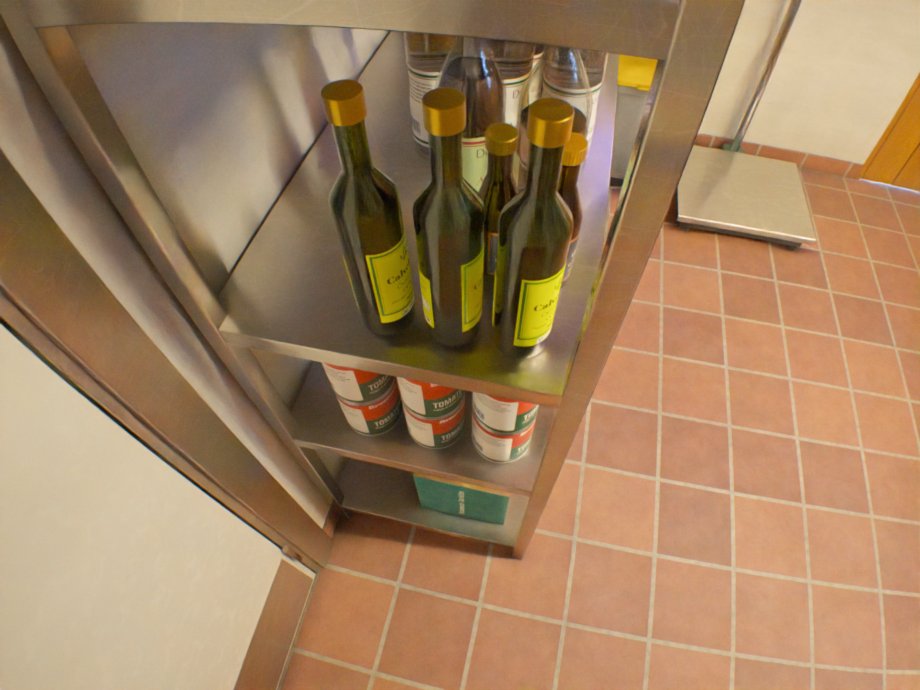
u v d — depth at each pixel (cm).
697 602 119.0
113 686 55.5
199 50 53.8
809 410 147.1
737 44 178.3
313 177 77.9
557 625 117.2
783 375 154.1
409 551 127.2
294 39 72.2
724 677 109.3
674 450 141.2
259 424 83.9
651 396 150.8
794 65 178.4
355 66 94.4
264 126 69.7
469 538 119.1
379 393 79.0
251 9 28.2
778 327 164.2
